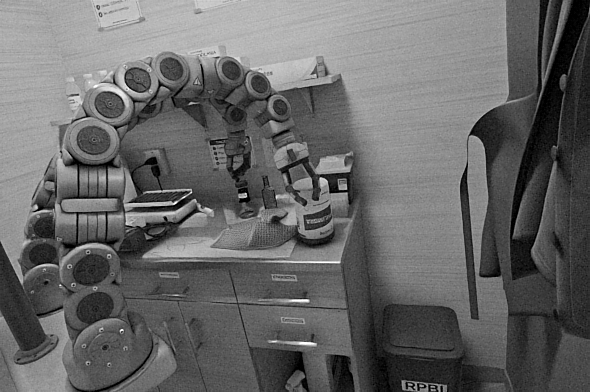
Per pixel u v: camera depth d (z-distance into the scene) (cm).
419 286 142.4
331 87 124.2
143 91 69.2
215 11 125.9
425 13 108.5
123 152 159.7
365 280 135.7
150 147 154.6
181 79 74.3
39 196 92.8
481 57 108.5
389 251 140.6
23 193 132.3
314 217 98.4
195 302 111.9
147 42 137.4
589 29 34.4
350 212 118.5
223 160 146.6
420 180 127.1
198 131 145.2
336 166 120.9
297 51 123.0
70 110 153.1
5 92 128.4
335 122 128.2
